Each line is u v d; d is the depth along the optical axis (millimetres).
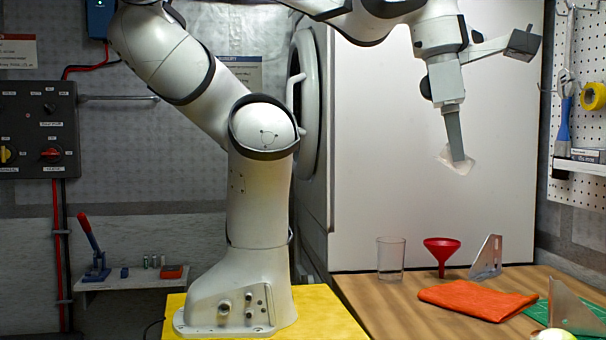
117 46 863
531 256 1468
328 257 1382
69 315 1978
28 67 1881
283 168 890
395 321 1056
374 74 1349
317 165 1548
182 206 2014
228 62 1981
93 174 1955
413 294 1214
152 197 1995
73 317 1998
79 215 1690
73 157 1891
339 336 906
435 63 879
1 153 1820
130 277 1882
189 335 898
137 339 2042
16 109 1847
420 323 1046
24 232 1940
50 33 1883
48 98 1858
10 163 1862
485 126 1408
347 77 1340
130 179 1976
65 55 1898
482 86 1395
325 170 1376
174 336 907
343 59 1334
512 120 1418
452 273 1374
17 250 1943
